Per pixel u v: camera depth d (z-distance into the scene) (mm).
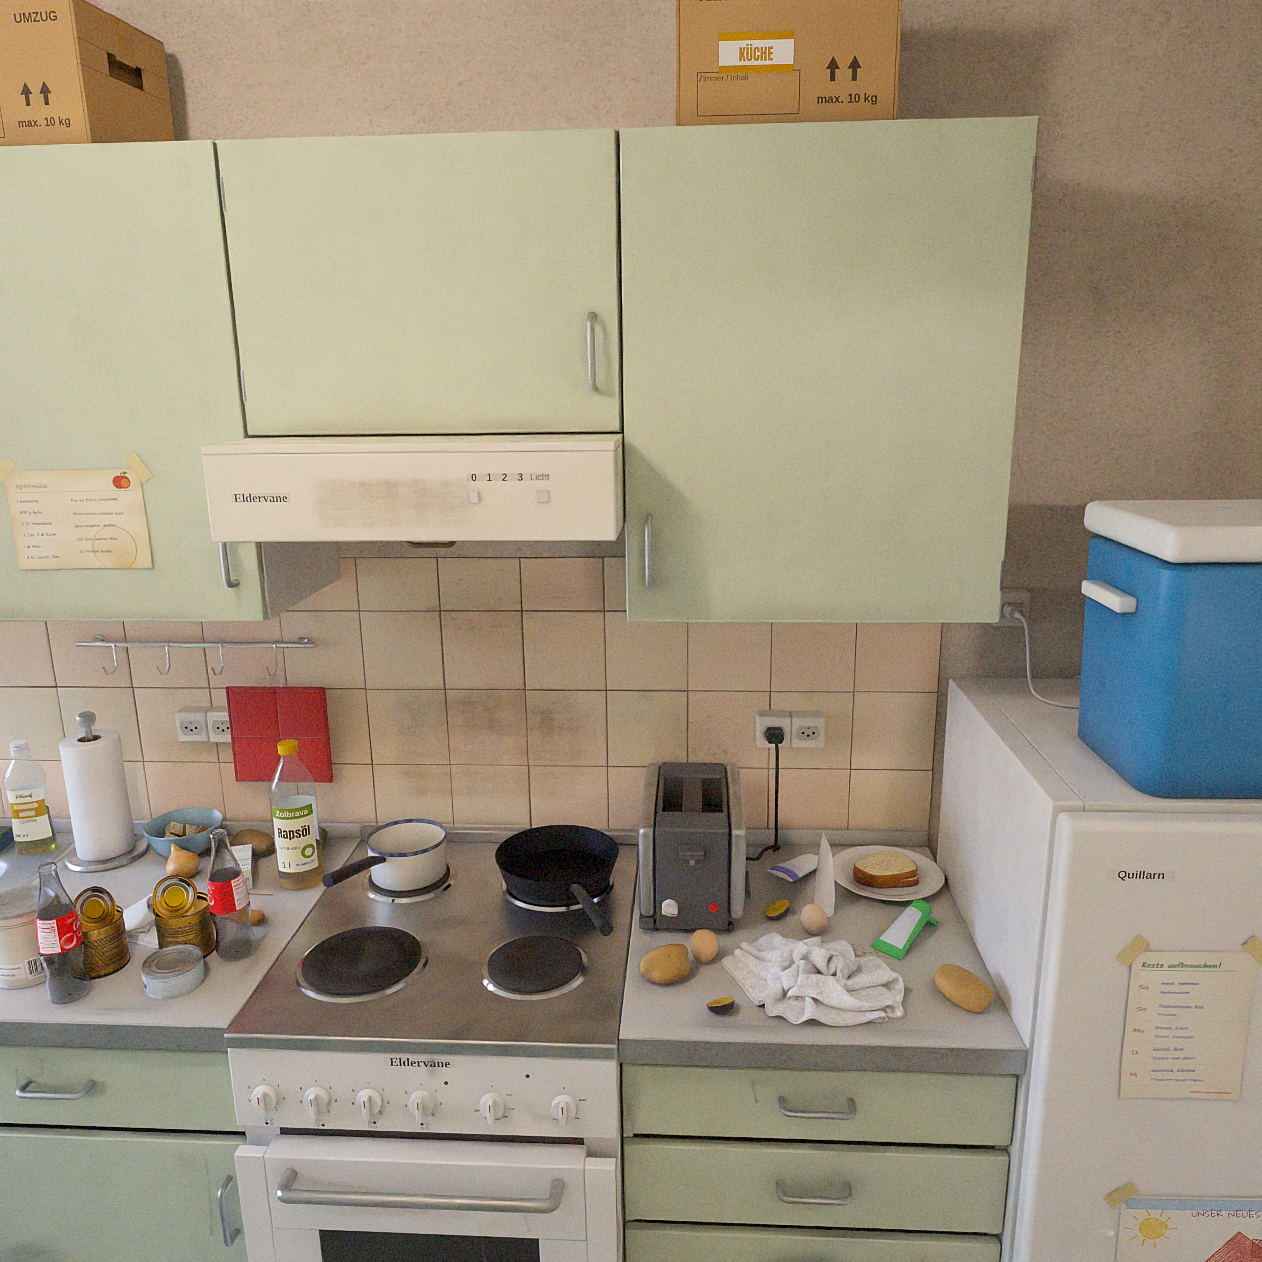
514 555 1831
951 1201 1429
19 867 1877
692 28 1347
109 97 1459
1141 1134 1301
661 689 1871
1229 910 1216
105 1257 1550
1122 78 1580
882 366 1382
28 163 1384
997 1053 1344
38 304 1431
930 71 1594
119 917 1567
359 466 1319
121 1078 1464
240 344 1428
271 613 1553
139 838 1961
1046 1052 1282
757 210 1342
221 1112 1468
